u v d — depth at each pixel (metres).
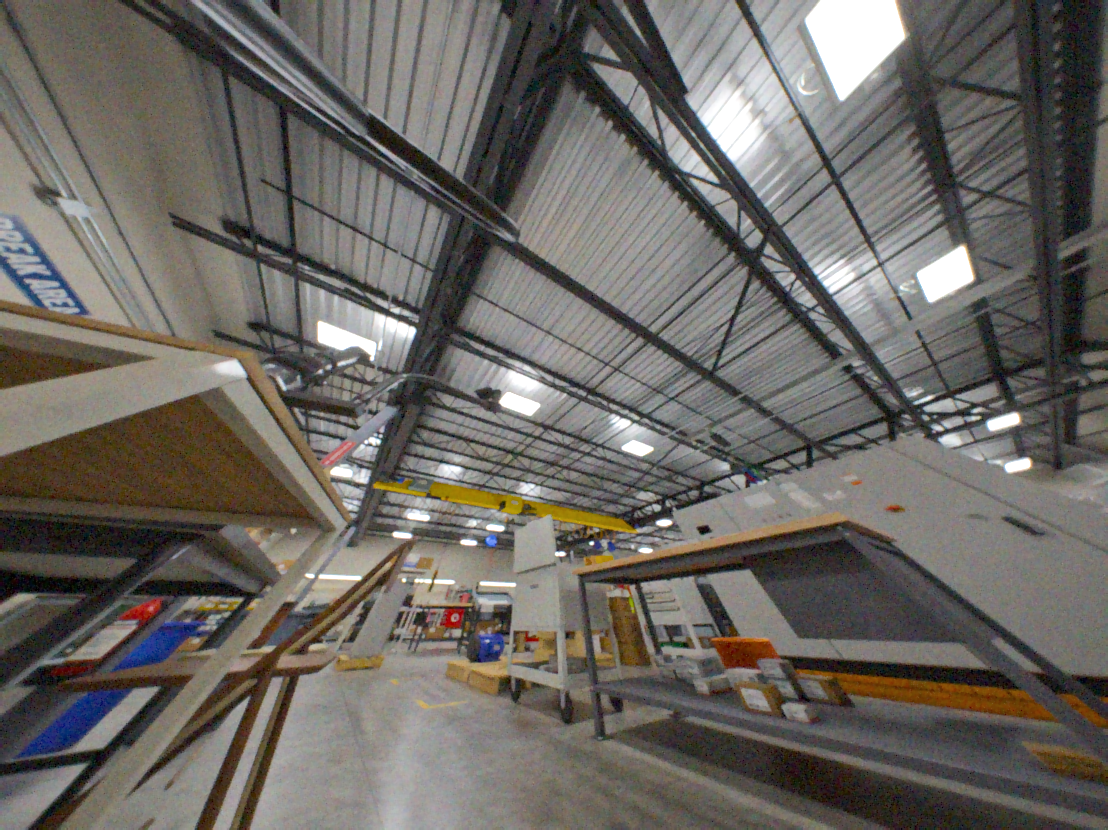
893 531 1.896
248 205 1.944
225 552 0.609
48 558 0.629
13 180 1.398
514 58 1.283
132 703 1.831
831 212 2.368
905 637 0.741
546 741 1.129
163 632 1.436
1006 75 1.796
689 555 1.252
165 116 1.717
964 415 4.004
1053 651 1.295
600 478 6.693
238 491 0.377
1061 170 2.167
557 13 1.531
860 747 0.650
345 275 2.723
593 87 1.776
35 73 1.296
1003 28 1.635
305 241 2.495
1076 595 1.318
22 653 0.320
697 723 1.286
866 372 3.859
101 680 0.379
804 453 5.921
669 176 2.153
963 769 0.547
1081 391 3.321
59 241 1.632
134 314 2.106
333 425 4.832
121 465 0.311
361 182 2.177
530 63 1.295
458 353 3.578
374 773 0.916
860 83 1.505
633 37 1.385
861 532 0.991
